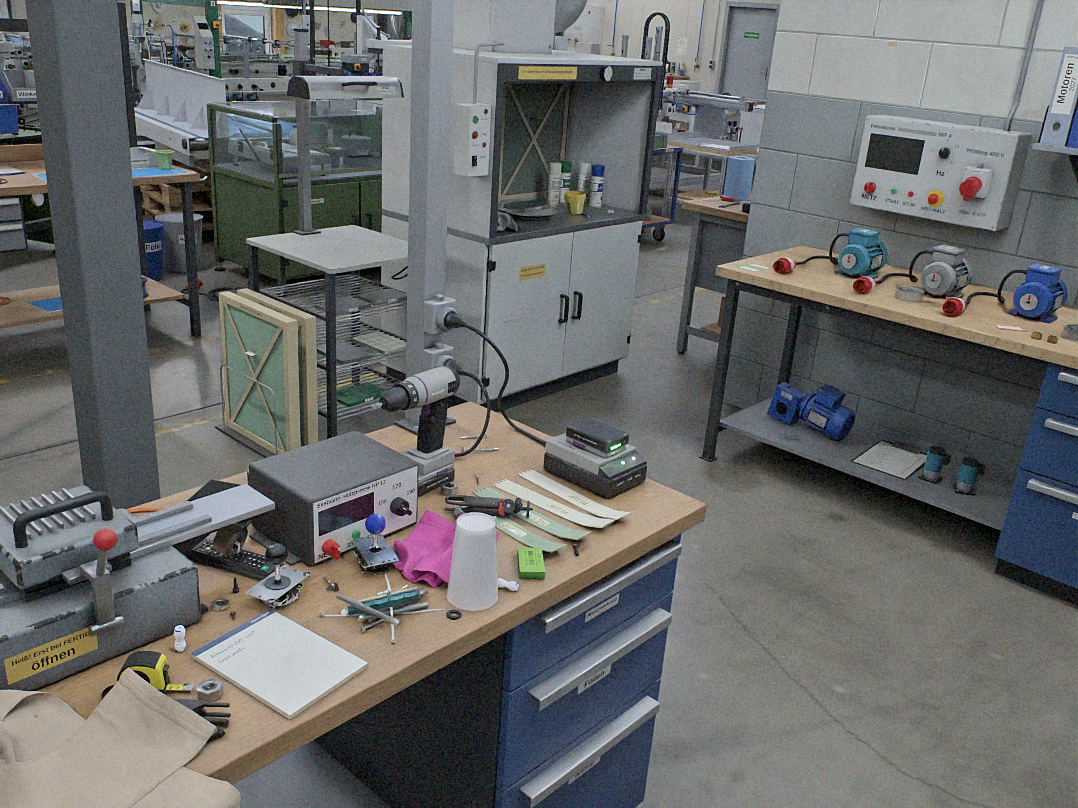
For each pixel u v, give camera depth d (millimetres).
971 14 3712
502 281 4249
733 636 3031
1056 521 3276
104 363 2292
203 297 5973
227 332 4033
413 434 2193
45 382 4558
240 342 3968
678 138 9159
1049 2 3526
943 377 4114
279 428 3926
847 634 3082
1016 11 3606
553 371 4709
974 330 3290
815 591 3306
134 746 1228
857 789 2452
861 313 3604
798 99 4265
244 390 4049
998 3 3640
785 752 2560
